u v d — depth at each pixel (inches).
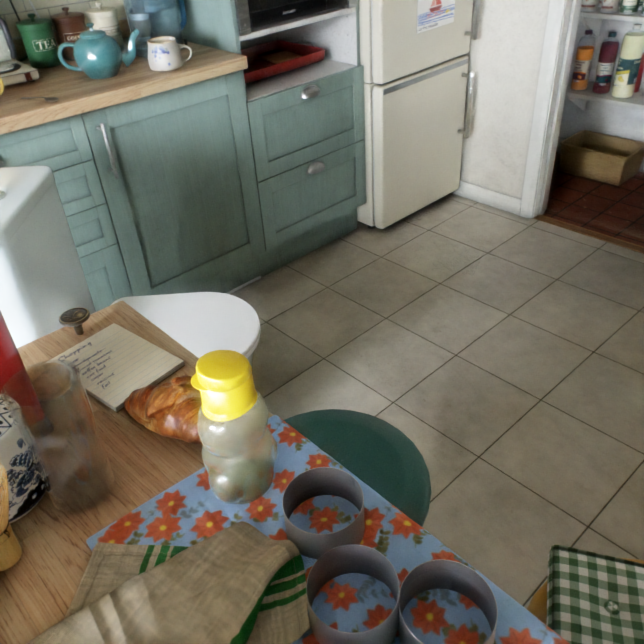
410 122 109.99
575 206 122.65
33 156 72.98
